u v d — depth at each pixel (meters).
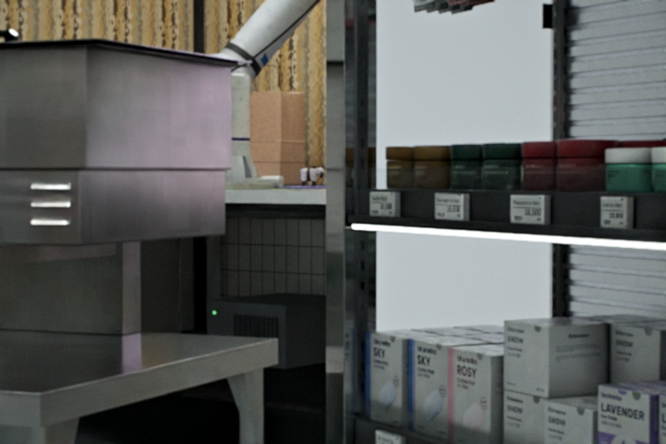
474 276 2.330
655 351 1.797
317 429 4.744
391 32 2.251
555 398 1.843
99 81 2.142
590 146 1.763
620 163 1.818
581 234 1.707
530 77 2.368
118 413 5.062
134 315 2.679
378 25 2.240
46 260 2.447
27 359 2.300
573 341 1.852
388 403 2.165
